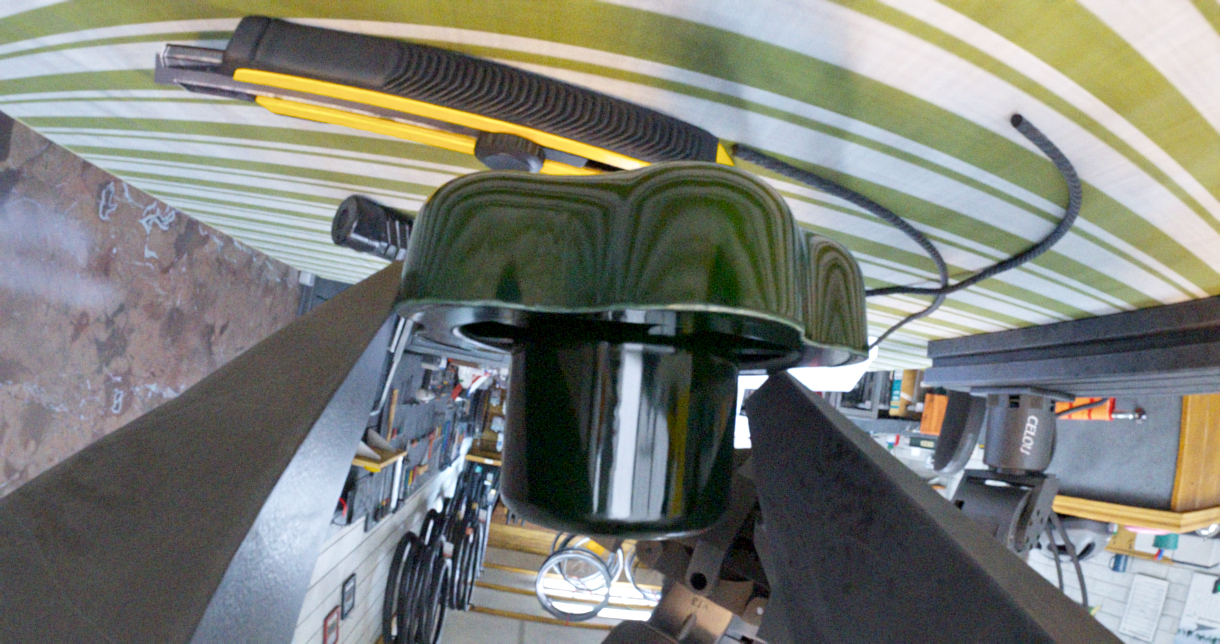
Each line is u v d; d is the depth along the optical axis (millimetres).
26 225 217
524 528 6150
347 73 128
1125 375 219
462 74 136
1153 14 58
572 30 124
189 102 178
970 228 189
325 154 233
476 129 158
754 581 158
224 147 233
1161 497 616
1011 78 98
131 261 349
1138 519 646
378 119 155
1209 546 801
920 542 55
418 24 126
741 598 166
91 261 296
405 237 316
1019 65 93
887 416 3988
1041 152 122
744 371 83
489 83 138
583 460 54
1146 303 204
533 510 55
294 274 690
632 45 127
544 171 177
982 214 173
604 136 150
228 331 537
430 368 2467
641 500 53
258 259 582
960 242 205
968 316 324
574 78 147
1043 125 110
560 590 5071
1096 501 771
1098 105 92
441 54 135
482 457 5828
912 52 103
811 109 139
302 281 704
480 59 142
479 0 115
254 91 139
